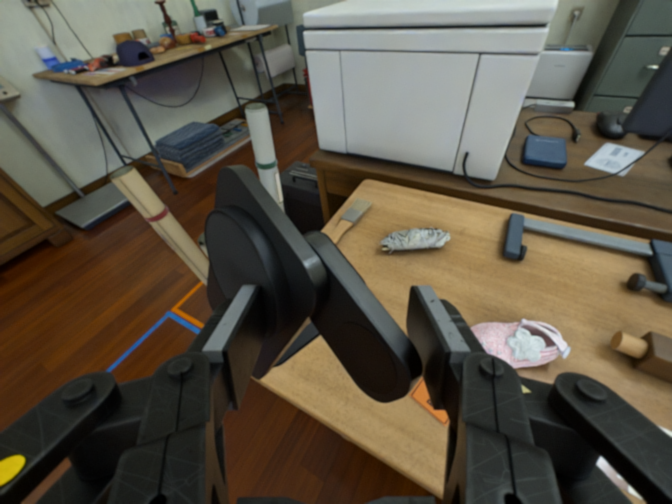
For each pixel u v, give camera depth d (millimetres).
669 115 468
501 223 496
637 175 559
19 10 1561
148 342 1196
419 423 295
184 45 1913
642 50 1529
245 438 919
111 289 1426
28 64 1647
